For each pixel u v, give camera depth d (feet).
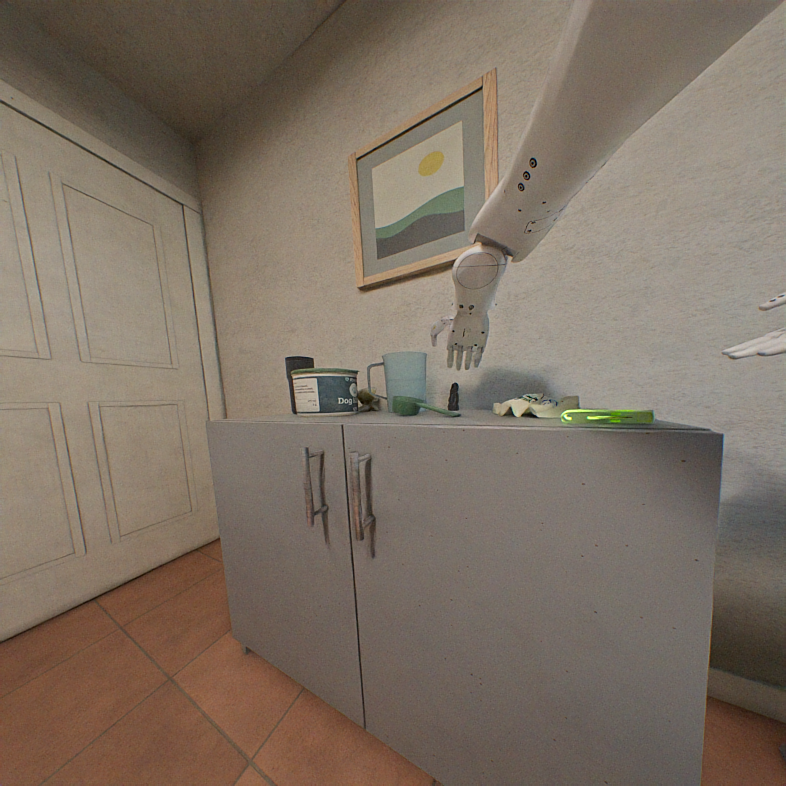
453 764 1.193
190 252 3.612
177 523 3.467
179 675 1.963
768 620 1.579
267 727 1.631
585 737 0.916
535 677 0.975
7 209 2.328
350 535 1.349
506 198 0.868
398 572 1.221
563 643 0.916
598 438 0.804
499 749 1.077
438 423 1.132
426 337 2.404
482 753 1.116
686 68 0.433
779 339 0.743
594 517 0.831
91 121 2.813
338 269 2.783
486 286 1.262
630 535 0.793
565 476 0.857
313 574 1.510
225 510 1.895
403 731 1.316
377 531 1.253
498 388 2.158
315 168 2.780
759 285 1.454
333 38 2.514
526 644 0.977
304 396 1.921
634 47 0.405
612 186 1.694
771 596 1.562
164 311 3.360
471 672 1.098
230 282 3.679
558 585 0.903
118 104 3.006
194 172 3.712
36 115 2.453
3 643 2.283
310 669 1.624
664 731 0.807
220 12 2.457
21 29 2.418
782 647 1.564
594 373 1.846
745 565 1.599
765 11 0.362
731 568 1.629
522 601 0.967
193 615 2.520
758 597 1.588
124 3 2.383
